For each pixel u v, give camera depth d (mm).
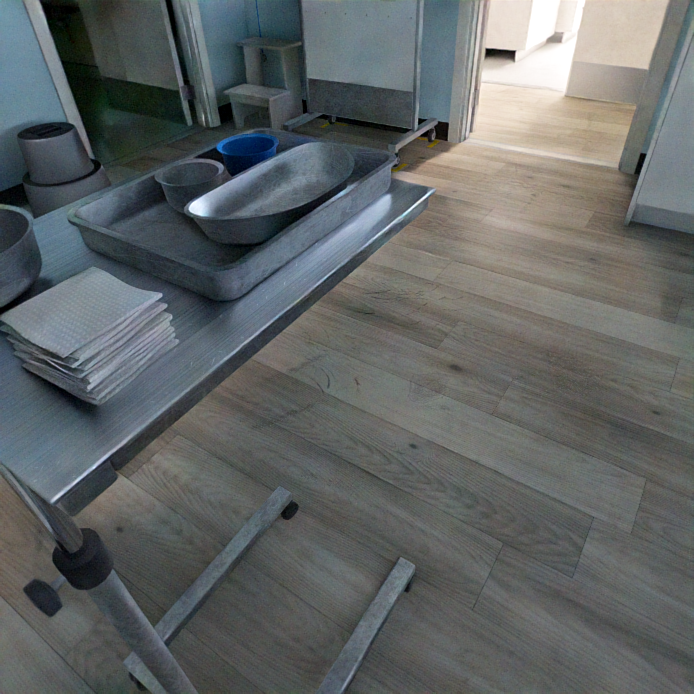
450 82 3081
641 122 2646
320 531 1289
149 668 729
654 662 1042
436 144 3252
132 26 3477
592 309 1920
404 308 1972
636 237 2297
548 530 1266
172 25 3972
